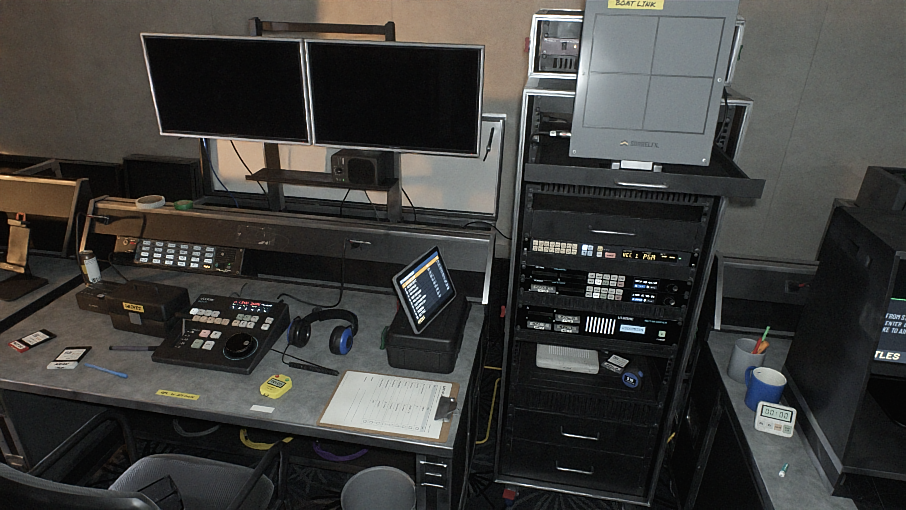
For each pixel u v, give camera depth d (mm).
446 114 2024
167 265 1954
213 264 1930
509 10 3305
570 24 1559
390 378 1551
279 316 1705
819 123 3260
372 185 2194
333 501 2094
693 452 1828
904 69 3070
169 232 1970
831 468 1225
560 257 1636
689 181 1168
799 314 1778
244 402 1458
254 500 1529
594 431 1879
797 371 1422
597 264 1624
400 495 1919
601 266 1624
